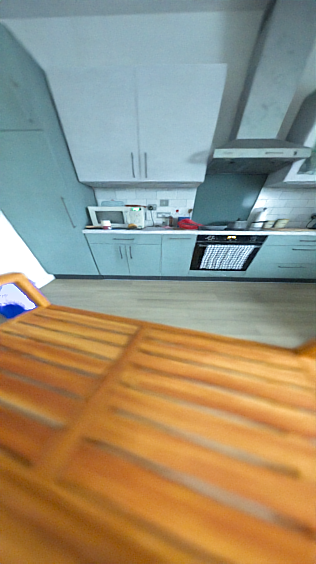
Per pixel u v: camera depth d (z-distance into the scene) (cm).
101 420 42.0
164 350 64.1
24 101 82.7
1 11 86.6
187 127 102.1
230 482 32.4
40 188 114.6
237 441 38.3
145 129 103.5
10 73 76.0
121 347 65.5
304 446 37.5
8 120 88.3
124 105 95.8
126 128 103.5
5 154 100.1
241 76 102.1
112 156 114.9
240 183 147.5
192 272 175.1
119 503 29.9
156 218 175.9
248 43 93.2
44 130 91.7
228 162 114.2
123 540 23.9
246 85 99.9
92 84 90.1
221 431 40.0
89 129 104.4
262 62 86.8
